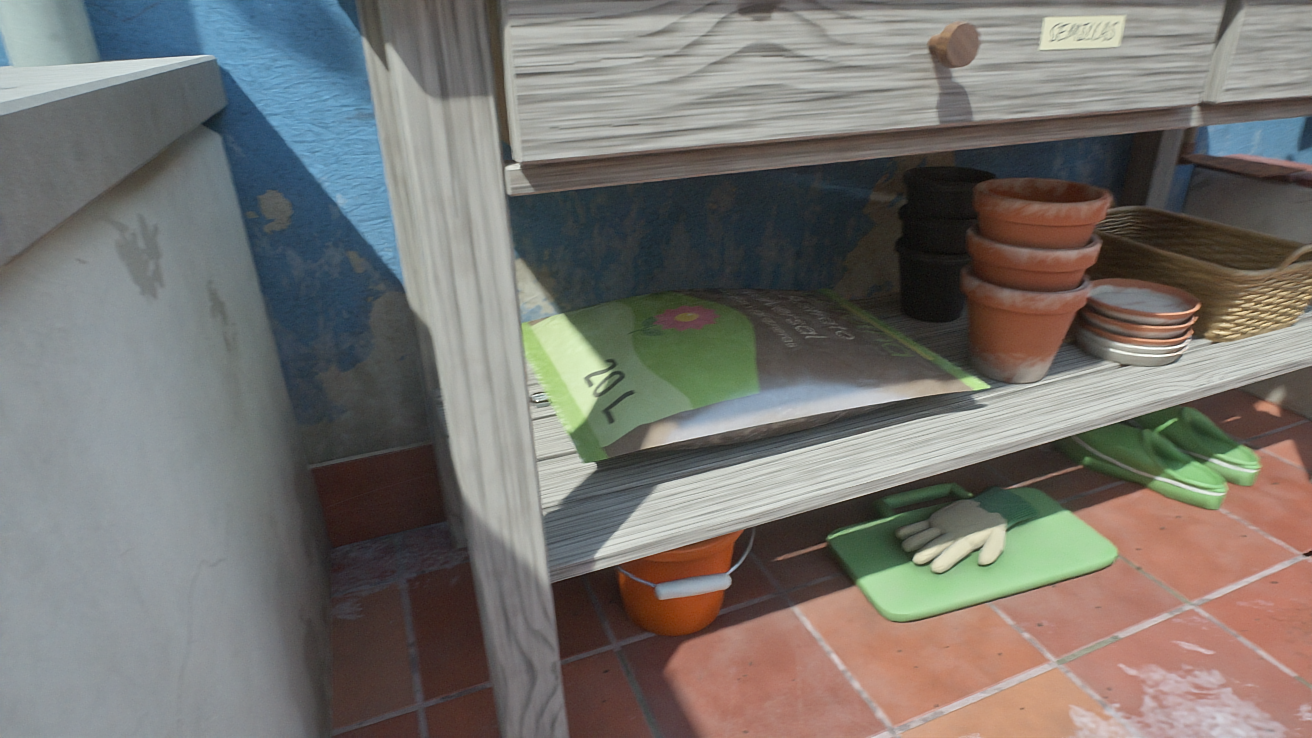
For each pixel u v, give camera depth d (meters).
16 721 0.256
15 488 0.286
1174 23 0.632
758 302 0.980
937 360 0.975
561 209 1.092
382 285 1.039
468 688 0.914
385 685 0.920
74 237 0.417
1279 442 1.370
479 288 0.517
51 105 0.352
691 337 0.868
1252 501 1.209
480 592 0.621
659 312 0.939
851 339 0.927
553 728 0.713
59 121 0.358
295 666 0.734
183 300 0.584
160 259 0.542
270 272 0.978
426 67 0.451
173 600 0.435
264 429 0.815
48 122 0.345
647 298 0.990
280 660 0.675
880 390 0.869
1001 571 1.043
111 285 0.433
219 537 0.558
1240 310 1.076
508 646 0.652
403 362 1.093
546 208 1.083
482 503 0.585
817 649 0.956
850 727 0.849
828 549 1.134
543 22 0.447
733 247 1.225
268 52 0.882
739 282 1.255
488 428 0.562
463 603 1.048
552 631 0.664
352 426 1.102
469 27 0.451
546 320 1.014
